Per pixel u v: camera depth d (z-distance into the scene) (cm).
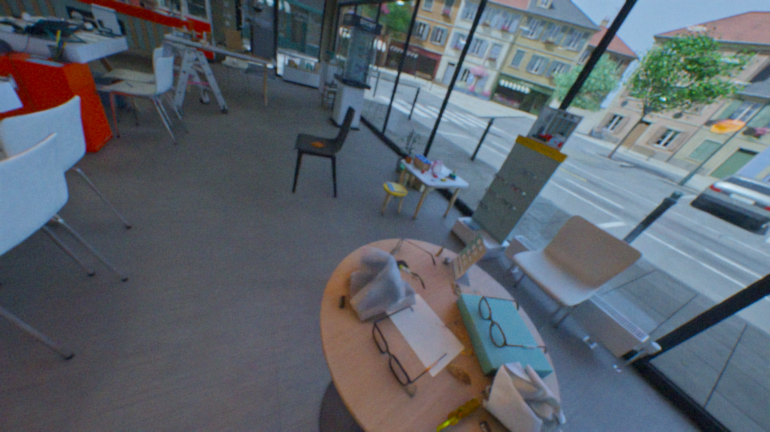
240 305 128.6
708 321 139.2
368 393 45.6
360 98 449.2
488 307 60.6
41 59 169.8
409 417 44.2
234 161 251.3
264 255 160.5
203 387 97.3
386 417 43.3
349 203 244.2
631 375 160.9
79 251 129.4
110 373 93.4
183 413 89.8
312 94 664.3
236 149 274.6
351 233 204.9
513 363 52.2
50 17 215.0
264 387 102.6
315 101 600.3
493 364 53.2
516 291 200.6
